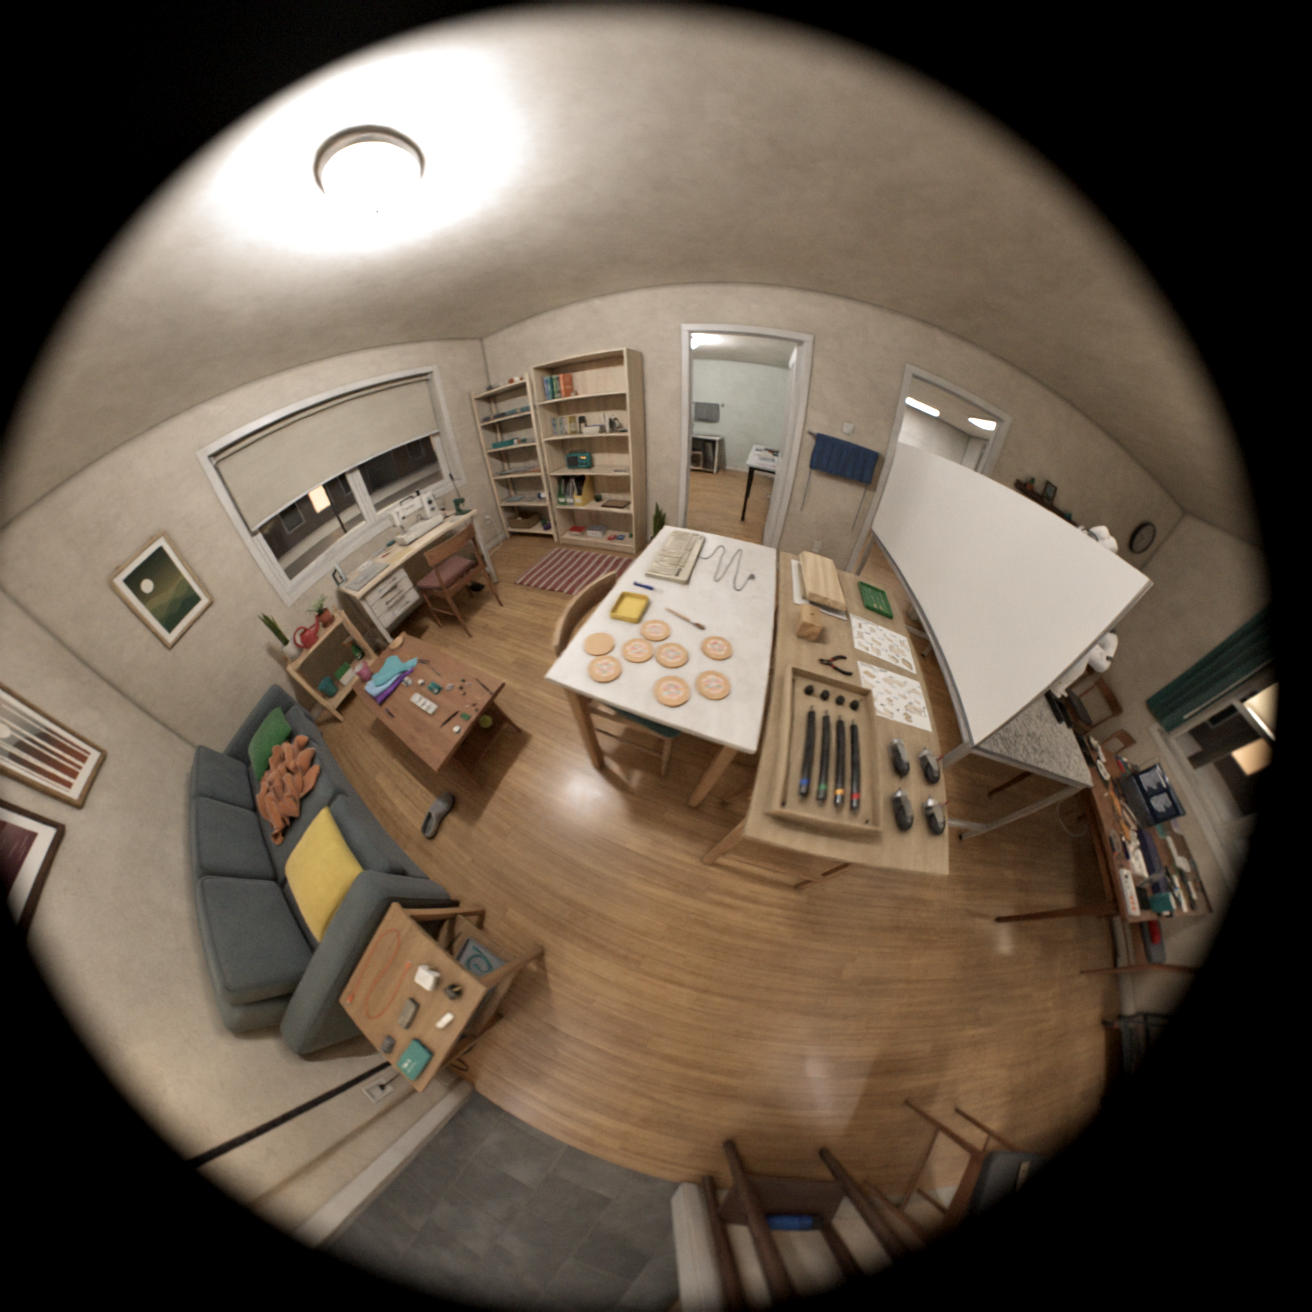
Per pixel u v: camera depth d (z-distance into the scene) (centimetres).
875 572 251.8
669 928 87.5
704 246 50.8
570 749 146.3
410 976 36.7
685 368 151.2
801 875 78.1
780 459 207.3
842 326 76.7
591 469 236.6
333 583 157.5
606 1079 39.5
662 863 106.9
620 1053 48.8
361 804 103.1
